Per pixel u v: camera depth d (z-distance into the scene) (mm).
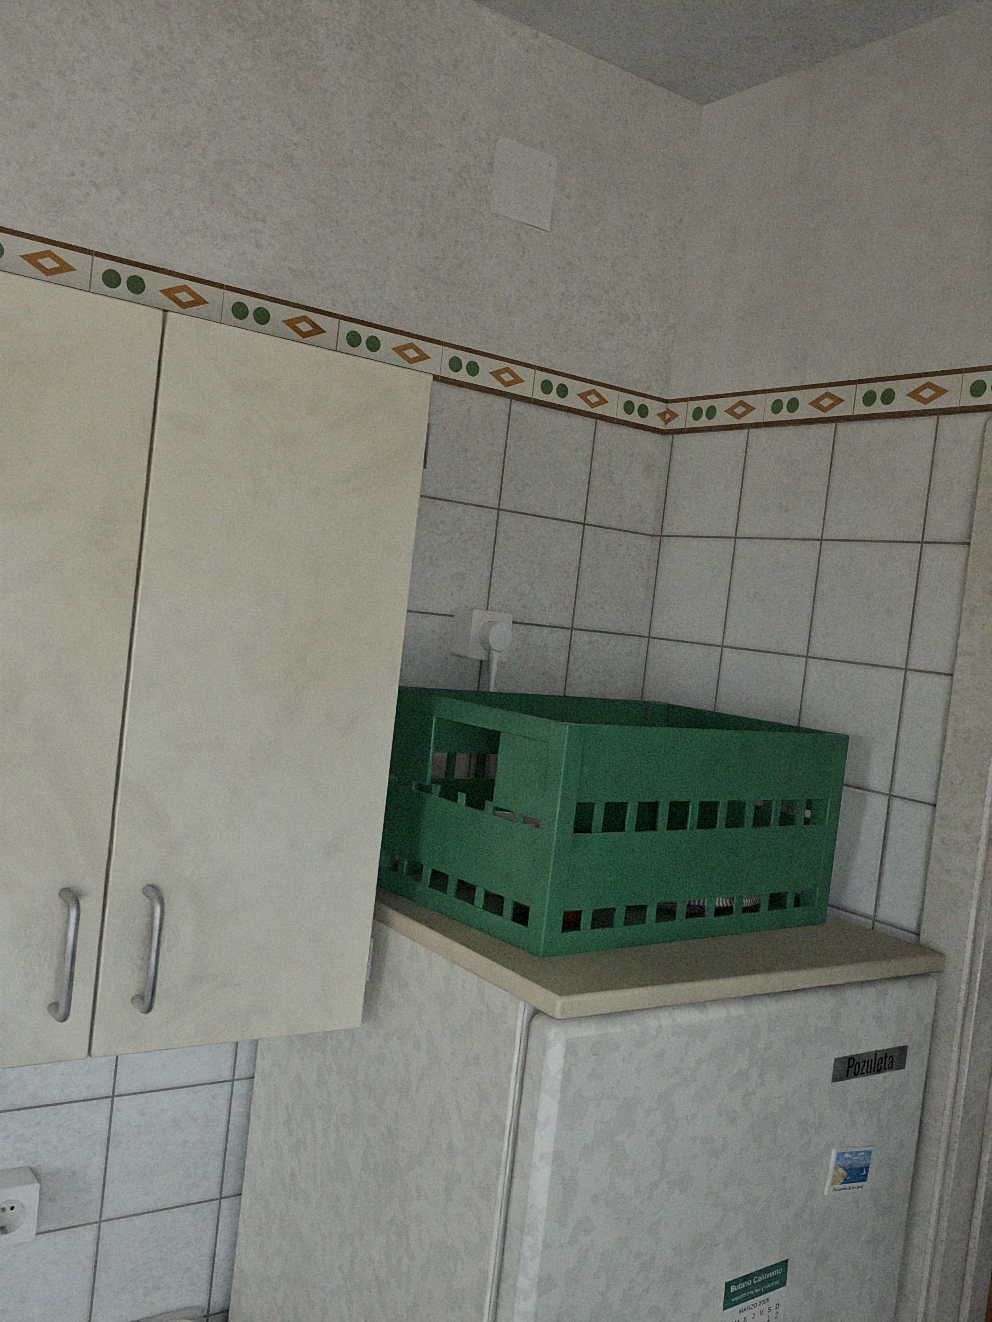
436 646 1641
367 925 1238
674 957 1209
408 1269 1195
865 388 1529
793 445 1625
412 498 1220
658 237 1788
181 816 1115
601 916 1321
